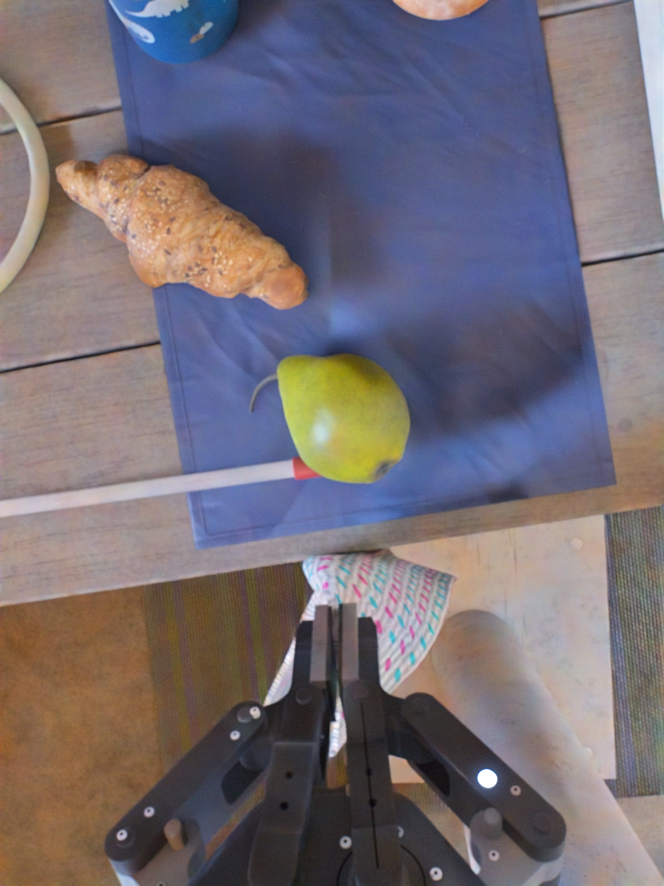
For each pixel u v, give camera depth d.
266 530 0.436
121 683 1.339
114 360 0.443
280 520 0.435
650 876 0.524
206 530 0.439
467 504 0.425
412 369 0.426
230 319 0.435
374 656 0.244
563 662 1.250
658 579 1.245
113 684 1.340
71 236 0.444
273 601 1.304
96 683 1.343
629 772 1.257
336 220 0.428
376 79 0.424
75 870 1.355
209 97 0.433
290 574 1.301
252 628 1.309
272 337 0.433
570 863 0.524
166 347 0.439
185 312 0.437
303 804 0.191
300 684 0.231
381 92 0.424
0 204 0.447
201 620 1.317
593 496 0.420
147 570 0.444
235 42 0.431
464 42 0.419
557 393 0.419
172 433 0.441
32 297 0.447
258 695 1.311
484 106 0.419
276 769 0.201
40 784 1.357
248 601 1.309
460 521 0.427
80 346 0.445
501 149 0.419
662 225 0.414
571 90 0.416
